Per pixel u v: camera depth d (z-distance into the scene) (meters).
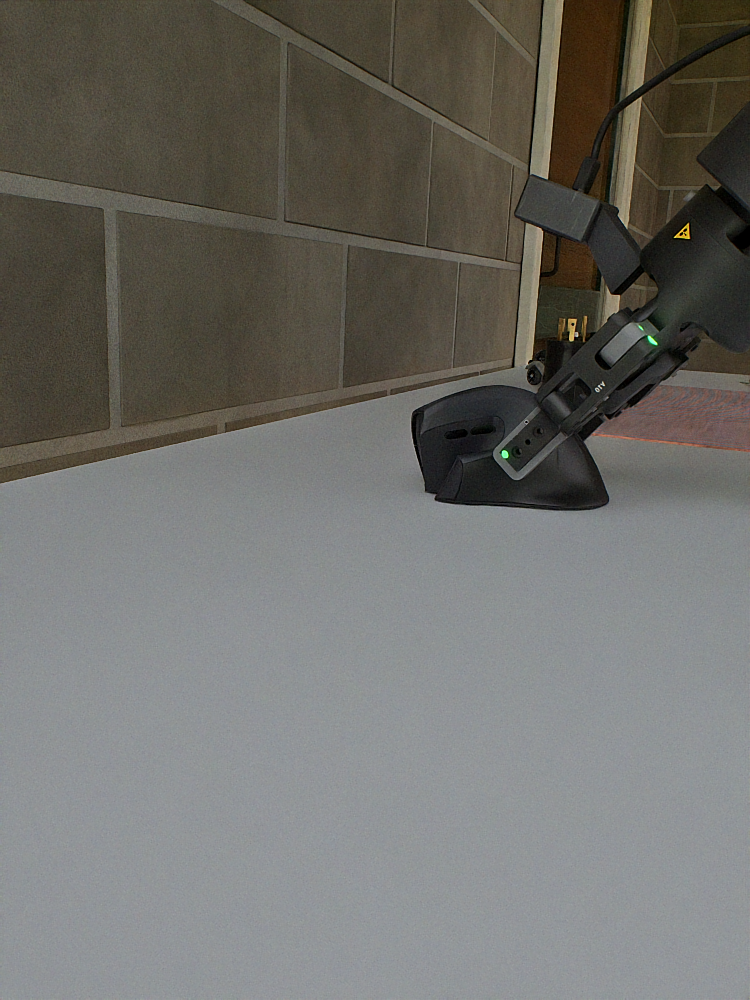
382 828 0.188
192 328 0.804
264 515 0.440
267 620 0.302
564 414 0.421
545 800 0.201
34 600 0.311
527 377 1.168
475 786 0.206
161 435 0.787
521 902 0.167
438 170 1.292
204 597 0.321
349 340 1.101
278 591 0.331
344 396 1.117
